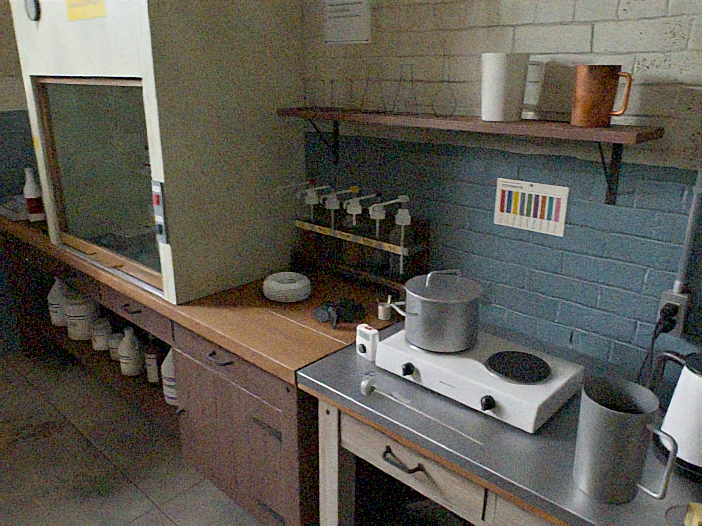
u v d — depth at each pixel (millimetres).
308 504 1797
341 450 1579
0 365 3409
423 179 1893
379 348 1544
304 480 1755
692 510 1000
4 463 2559
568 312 1651
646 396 1085
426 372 1444
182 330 2039
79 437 2742
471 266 1842
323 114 1862
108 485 2425
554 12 1486
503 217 1722
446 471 1312
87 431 2788
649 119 1391
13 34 3190
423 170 1885
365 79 1963
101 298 2497
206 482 2445
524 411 1271
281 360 1604
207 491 2393
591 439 1060
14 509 2291
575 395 1433
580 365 1427
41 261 2920
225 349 1864
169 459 2589
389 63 1879
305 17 2088
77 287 2666
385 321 1856
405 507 1983
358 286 2159
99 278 2334
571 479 1137
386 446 1429
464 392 1373
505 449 1227
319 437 1610
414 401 1404
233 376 1877
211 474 2155
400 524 1777
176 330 2071
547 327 1707
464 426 1306
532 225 1664
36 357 3505
